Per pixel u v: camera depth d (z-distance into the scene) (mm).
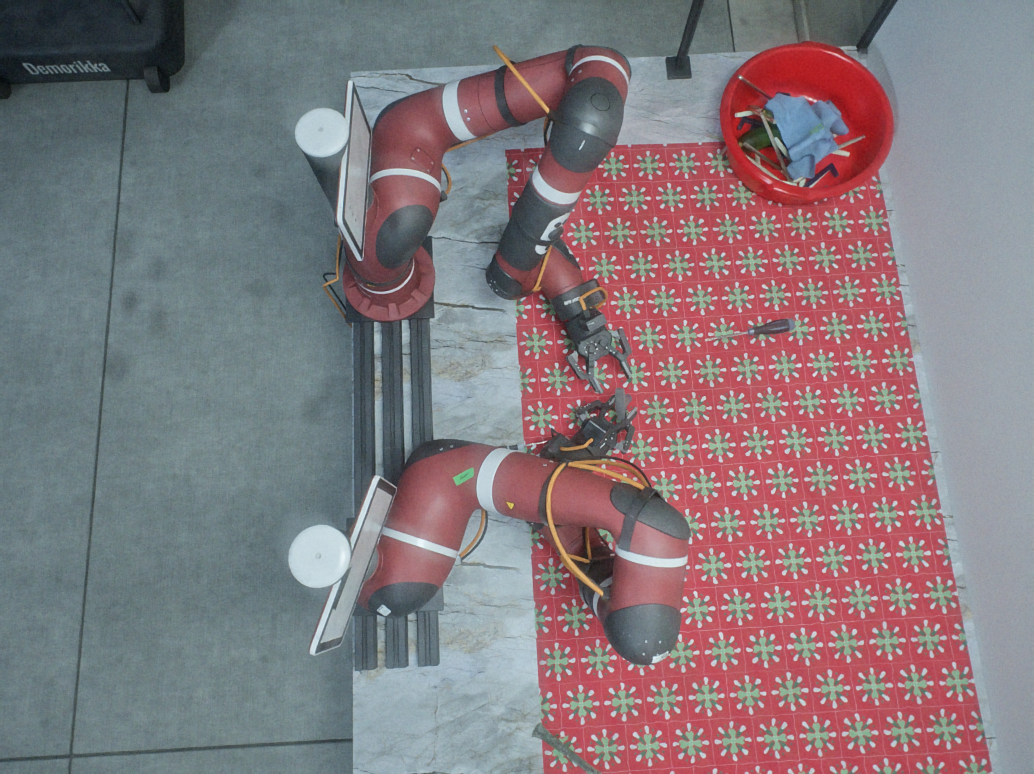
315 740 2243
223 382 2495
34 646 2299
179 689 2270
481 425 1742
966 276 1592
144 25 2598
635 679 1611
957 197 1608
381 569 1267
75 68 2658
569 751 1566
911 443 1731
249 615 2320
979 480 1587
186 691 2269
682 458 1723
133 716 2252
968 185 1568
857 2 2321
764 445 1730
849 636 1631
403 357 1780
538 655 1622
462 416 1747
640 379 1767
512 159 1902
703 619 1640
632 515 1094
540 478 1192
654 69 1965
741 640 1629
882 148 1755
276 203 2648
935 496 1703
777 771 1568
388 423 1702
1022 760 1502
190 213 2639
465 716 1594
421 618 1602
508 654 1623
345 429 2458
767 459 1722
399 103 1462
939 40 1642
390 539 1270
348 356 2516
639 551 1087
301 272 2587
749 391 1760
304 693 2267
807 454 1725
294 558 1031
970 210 1565
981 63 1504
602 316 1553
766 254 1841
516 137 1918
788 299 1814
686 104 1940
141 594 2335
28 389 2489
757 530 1685
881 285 1822
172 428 2458
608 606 1142
